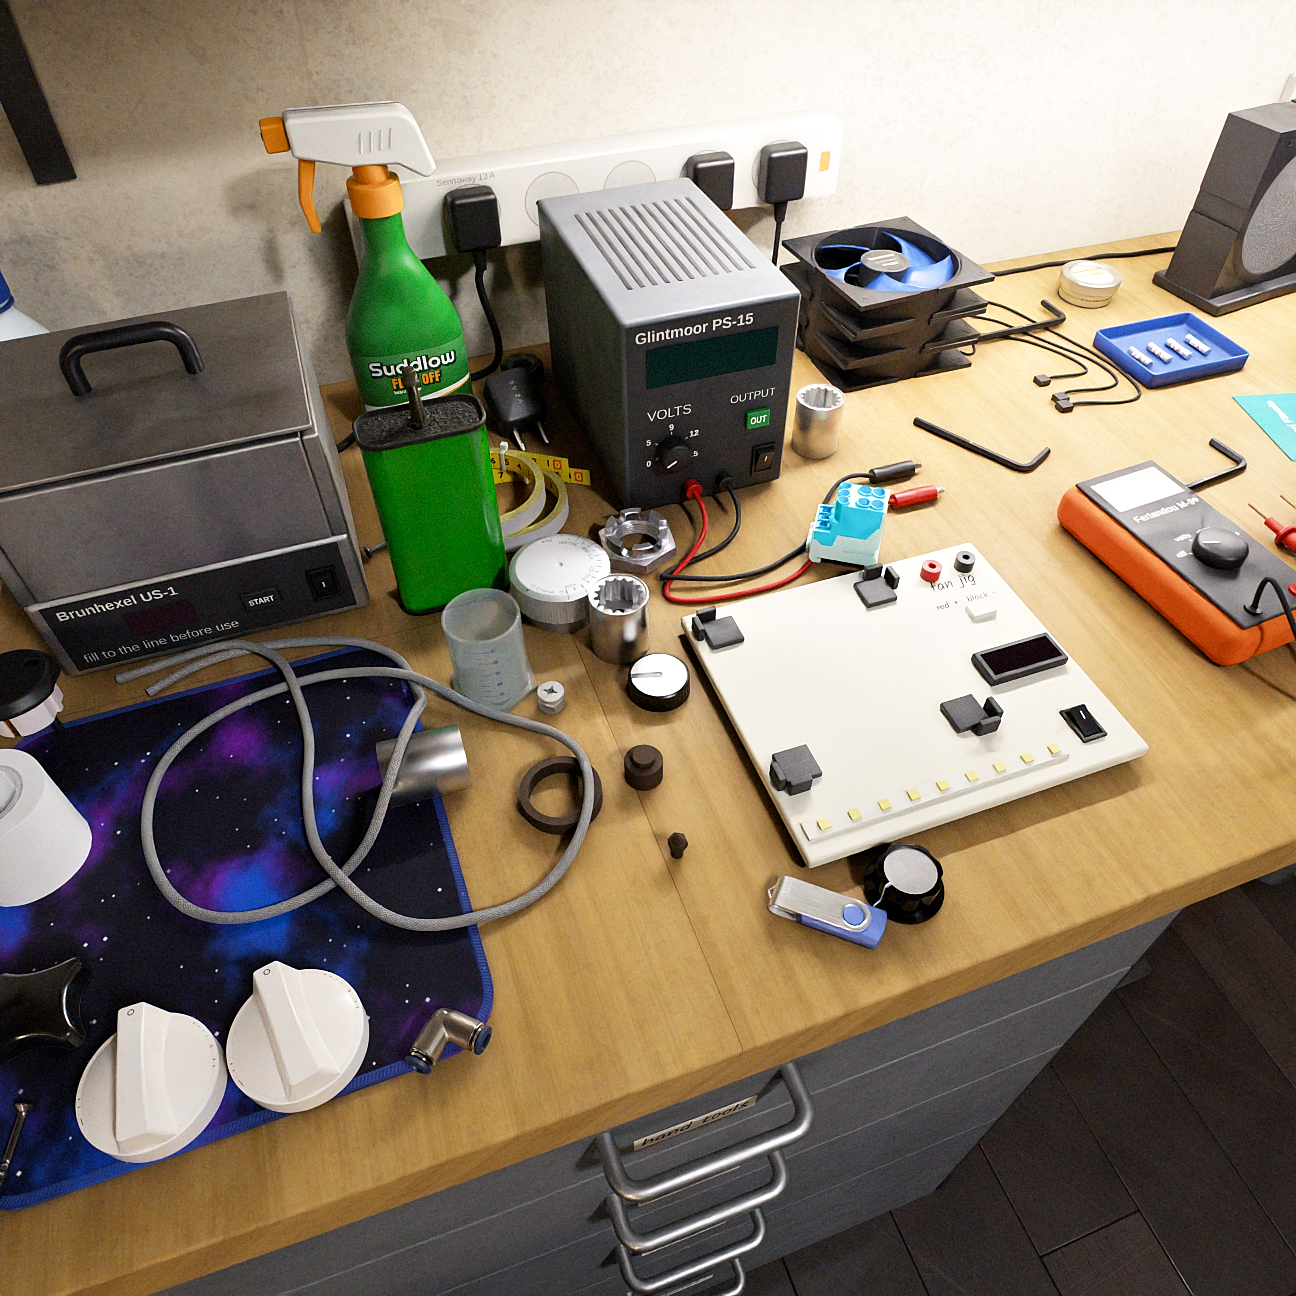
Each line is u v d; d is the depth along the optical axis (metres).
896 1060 0.558
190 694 0.537
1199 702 0.530
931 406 0.731
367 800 0.487
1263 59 0.841
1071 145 0.839
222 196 0.642
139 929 0.439
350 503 0.656
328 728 0.519
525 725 0.517
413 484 0.513
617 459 0.621
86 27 0.552
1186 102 0.846
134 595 0.515
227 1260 0.374
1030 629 0.553
